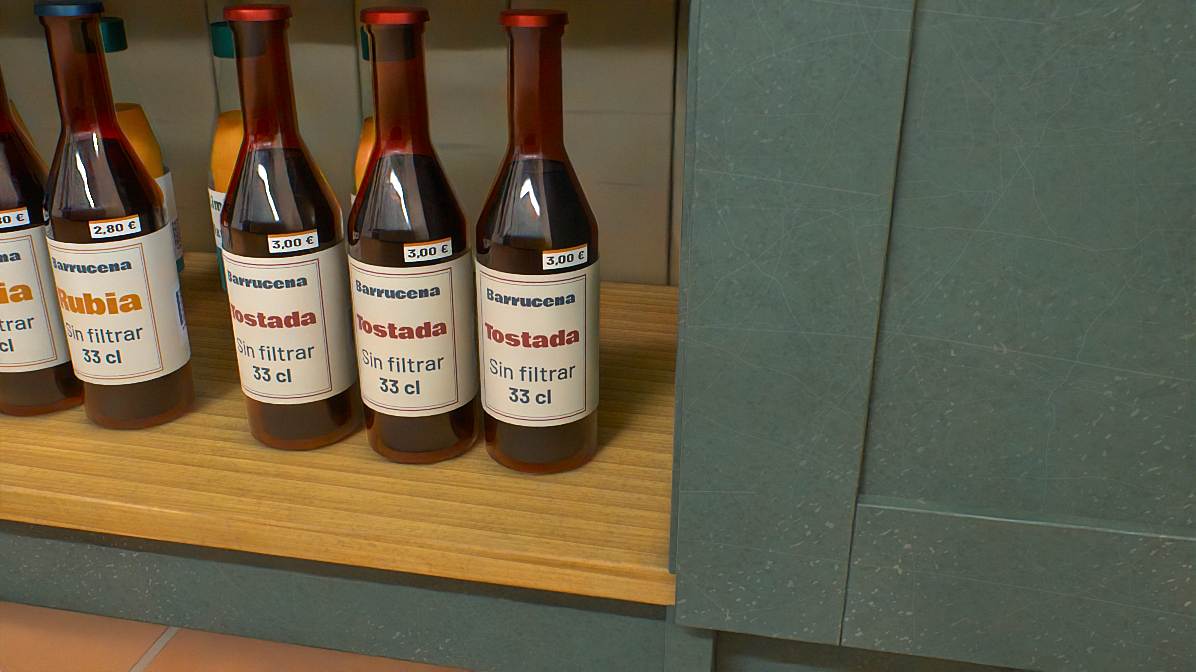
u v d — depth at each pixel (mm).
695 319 391
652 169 766
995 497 404
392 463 546
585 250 496
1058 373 380
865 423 394
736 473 413
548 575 474
